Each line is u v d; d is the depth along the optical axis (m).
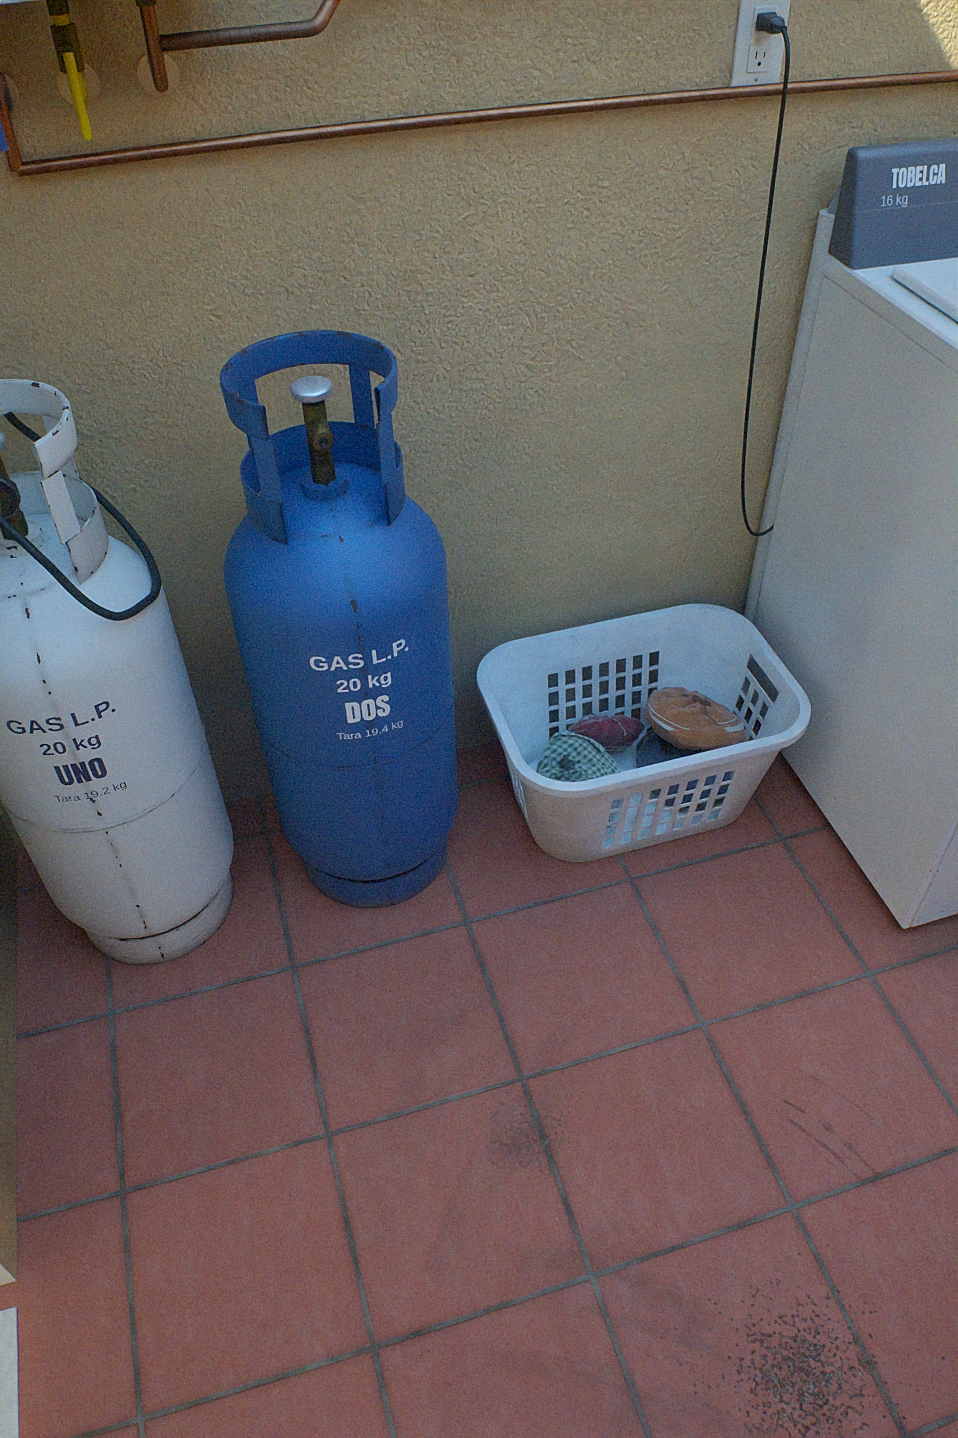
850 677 1.731
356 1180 1.492
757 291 1.602
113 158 1.209
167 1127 1.550
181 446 1.501
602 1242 1.425
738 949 1.757
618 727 1.979
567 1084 1.592
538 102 1.325
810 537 1.757
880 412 1.497
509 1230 1.439
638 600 1.971
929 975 1.713
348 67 1.236
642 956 1.751
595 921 1.802
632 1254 1.413
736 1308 1.361
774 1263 1.400
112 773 1.413
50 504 1.200
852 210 1.451
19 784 1.409
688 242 1.515
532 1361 1.321
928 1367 1.302
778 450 1.785
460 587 1.826
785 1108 1.557
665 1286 1.383
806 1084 1.583
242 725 1.892
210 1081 1.603
